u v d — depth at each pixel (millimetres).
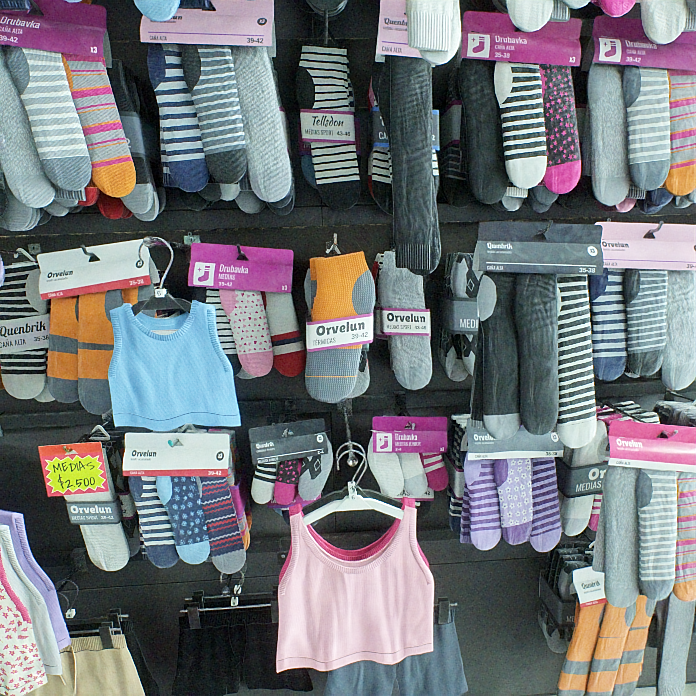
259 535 1110
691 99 789
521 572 1177
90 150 718
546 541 947
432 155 736
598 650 1010
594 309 825
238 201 847
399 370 895
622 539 863
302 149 830
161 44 689
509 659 1236
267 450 893
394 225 758
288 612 857
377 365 1033
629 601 893
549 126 782
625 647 1024
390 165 791
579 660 1019
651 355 833
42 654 898
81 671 1000
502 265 720
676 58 765
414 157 732
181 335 753
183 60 688
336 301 780
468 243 970
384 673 1049
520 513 920
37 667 859
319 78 777
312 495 927
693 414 968
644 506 838
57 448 834
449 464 995
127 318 738
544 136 779
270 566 1130
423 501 995
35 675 862
